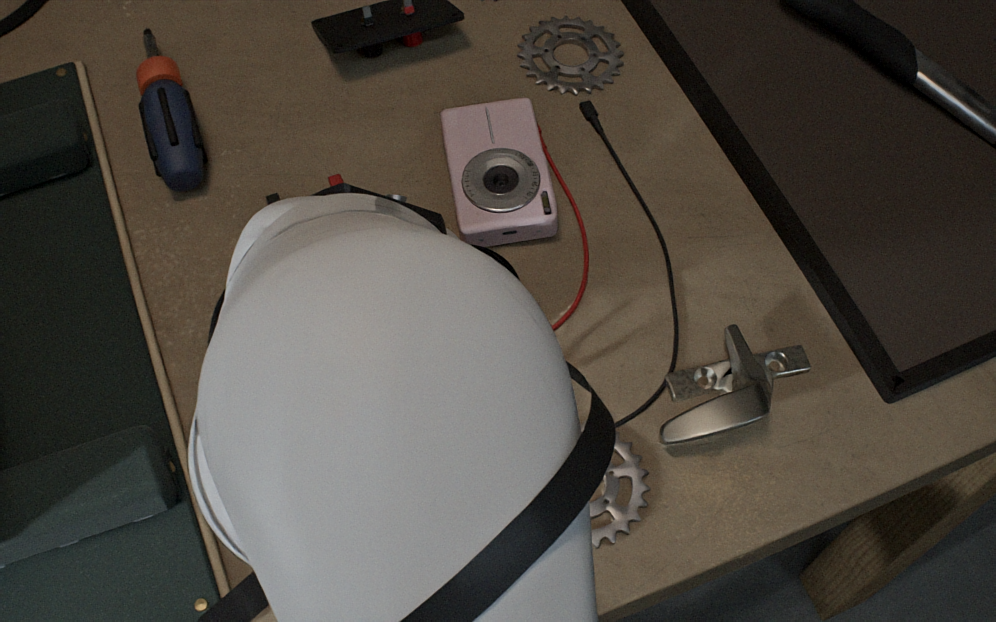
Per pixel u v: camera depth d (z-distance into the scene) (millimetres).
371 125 701
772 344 630
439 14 714
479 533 198
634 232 666
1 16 743
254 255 306
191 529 546
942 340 622
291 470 198
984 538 1471
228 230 657
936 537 1158
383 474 195
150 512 538
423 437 196
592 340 628
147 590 529
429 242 215
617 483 580
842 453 597
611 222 669
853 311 629
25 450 563
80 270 620
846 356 628
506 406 202
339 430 195
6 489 516
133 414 576
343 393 196
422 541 195
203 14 747
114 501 518
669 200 679
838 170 682
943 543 1466
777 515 577
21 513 511
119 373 588
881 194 674
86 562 534
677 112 716
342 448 195
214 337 219
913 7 762
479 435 199
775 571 1441
